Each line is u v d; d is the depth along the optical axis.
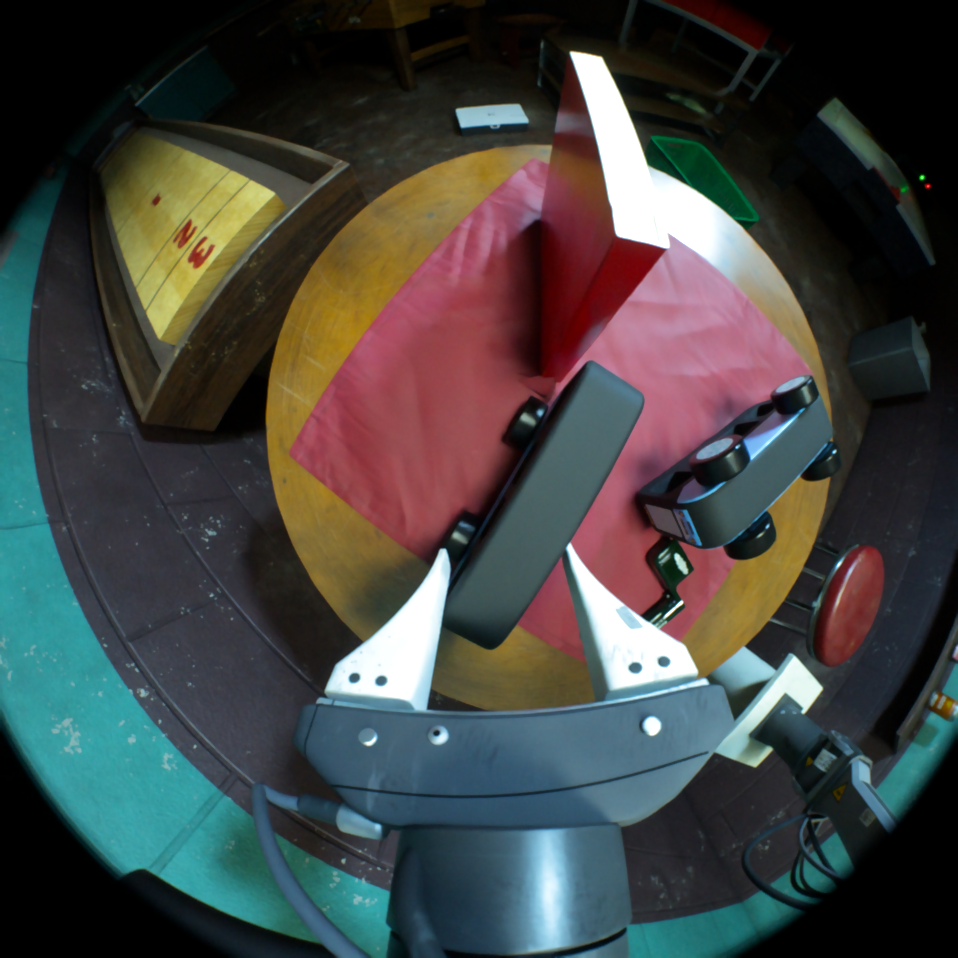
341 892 0.133
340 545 0.255
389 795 0.056
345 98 1.115
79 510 0.223
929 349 0.576
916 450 0.647
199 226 0.419
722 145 1.002
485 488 0.248
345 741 0.070
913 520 0.572
